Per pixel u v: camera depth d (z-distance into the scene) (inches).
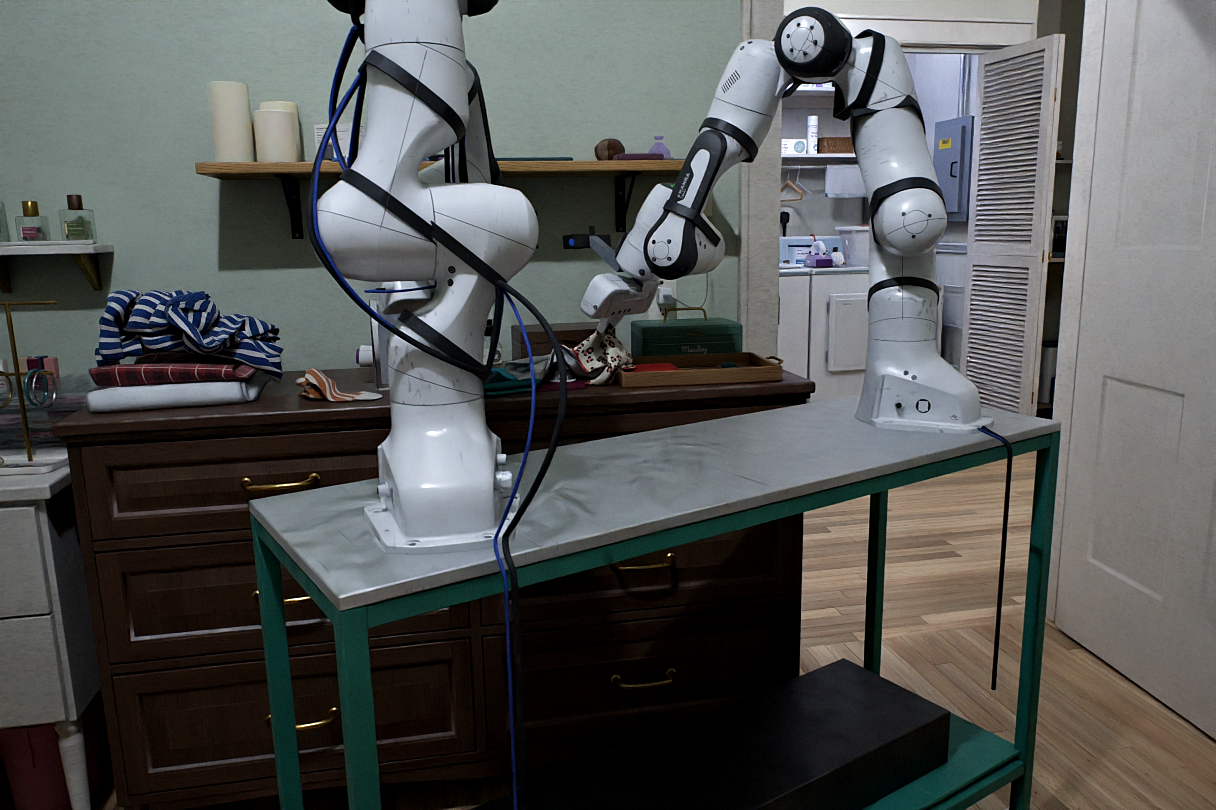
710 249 62.63
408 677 67.38
